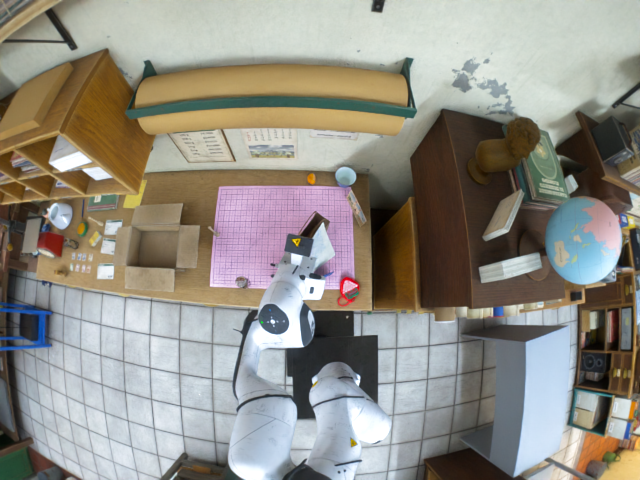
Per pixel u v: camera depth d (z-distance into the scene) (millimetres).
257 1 400
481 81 572
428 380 1826
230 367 1774
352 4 411
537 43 386
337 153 1032
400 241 1108
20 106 342
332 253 1027
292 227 1105
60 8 248
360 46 527
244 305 1021
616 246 327
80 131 431
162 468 1483
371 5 409
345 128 580
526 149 451
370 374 945
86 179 701
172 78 480
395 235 1175
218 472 1423
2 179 505
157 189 1114
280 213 1117
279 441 350
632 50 230
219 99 478
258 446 329
